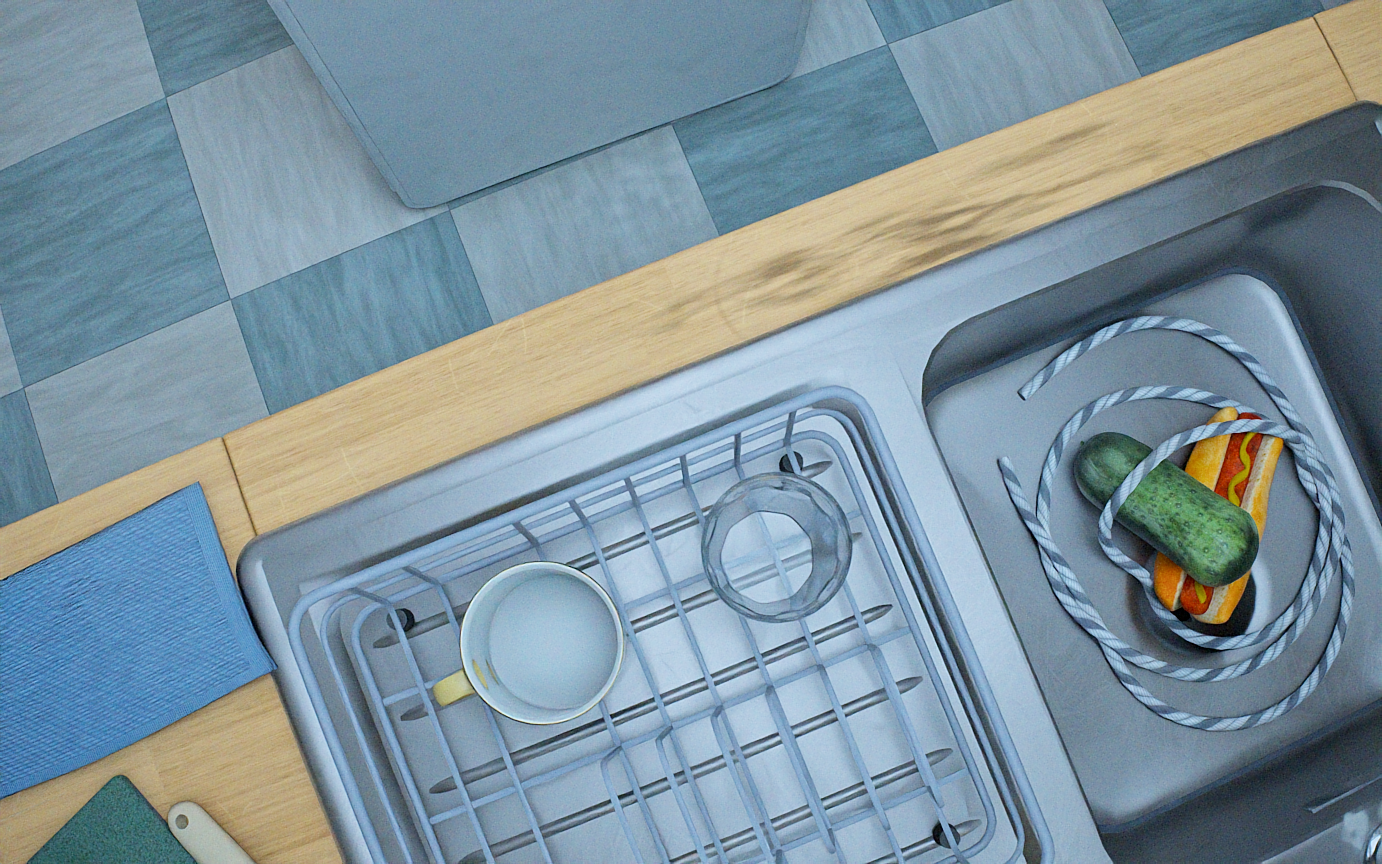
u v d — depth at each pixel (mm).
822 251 832
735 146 1793
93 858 765
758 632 801
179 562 794
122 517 806
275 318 1756
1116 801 934
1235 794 910
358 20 1233
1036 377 972
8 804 778
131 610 790
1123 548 964
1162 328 987
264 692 790
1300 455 946
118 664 785
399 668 797
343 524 802
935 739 791
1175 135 845
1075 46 1818
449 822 783
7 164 1789
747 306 827
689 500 813
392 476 810
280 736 786
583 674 769
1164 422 977
